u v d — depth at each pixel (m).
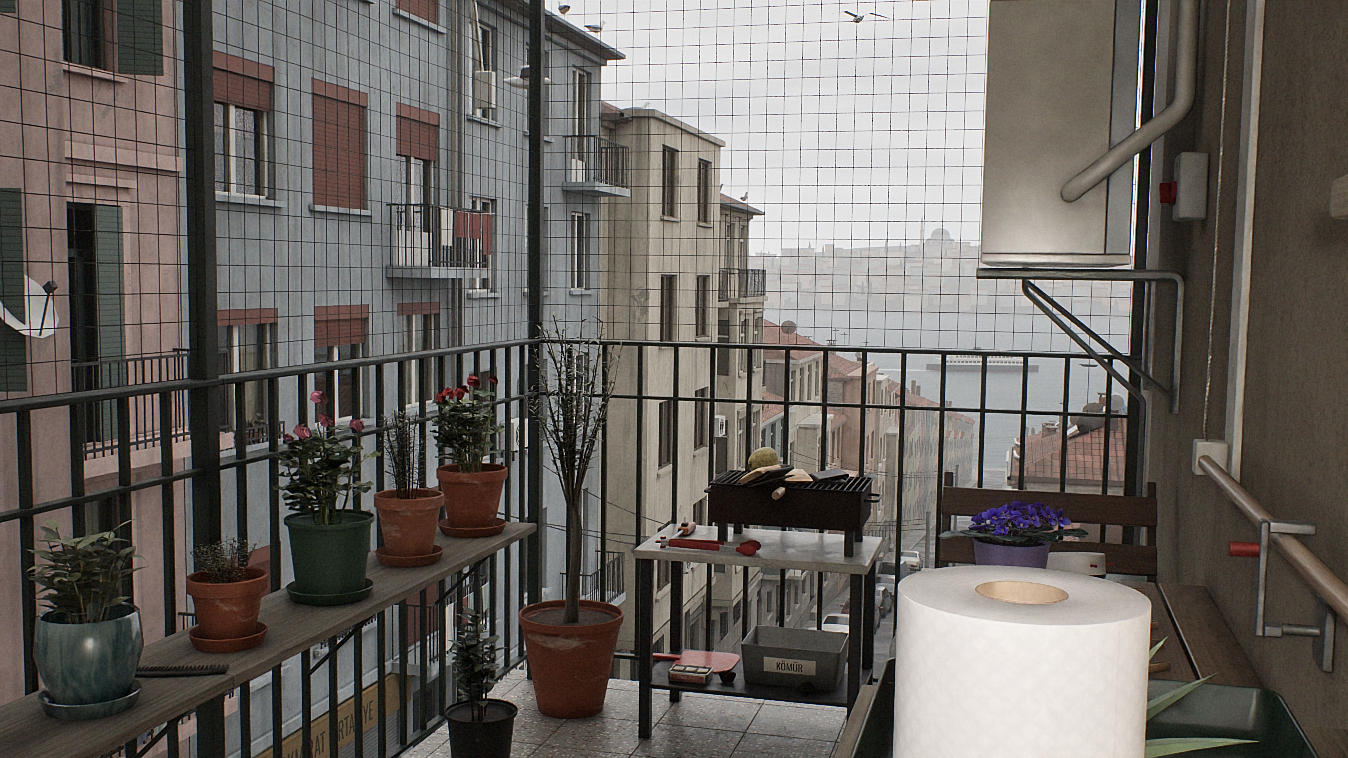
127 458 2.133
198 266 2.301
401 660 3.138
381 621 3.019
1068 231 2.585
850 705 3.355
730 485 3.449
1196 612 2.008
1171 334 2.813
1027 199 2.600
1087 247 2.578
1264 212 1.770
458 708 3.258
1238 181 1.921
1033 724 0.602
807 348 3.691
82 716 1.806
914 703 0.640
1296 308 1.540
